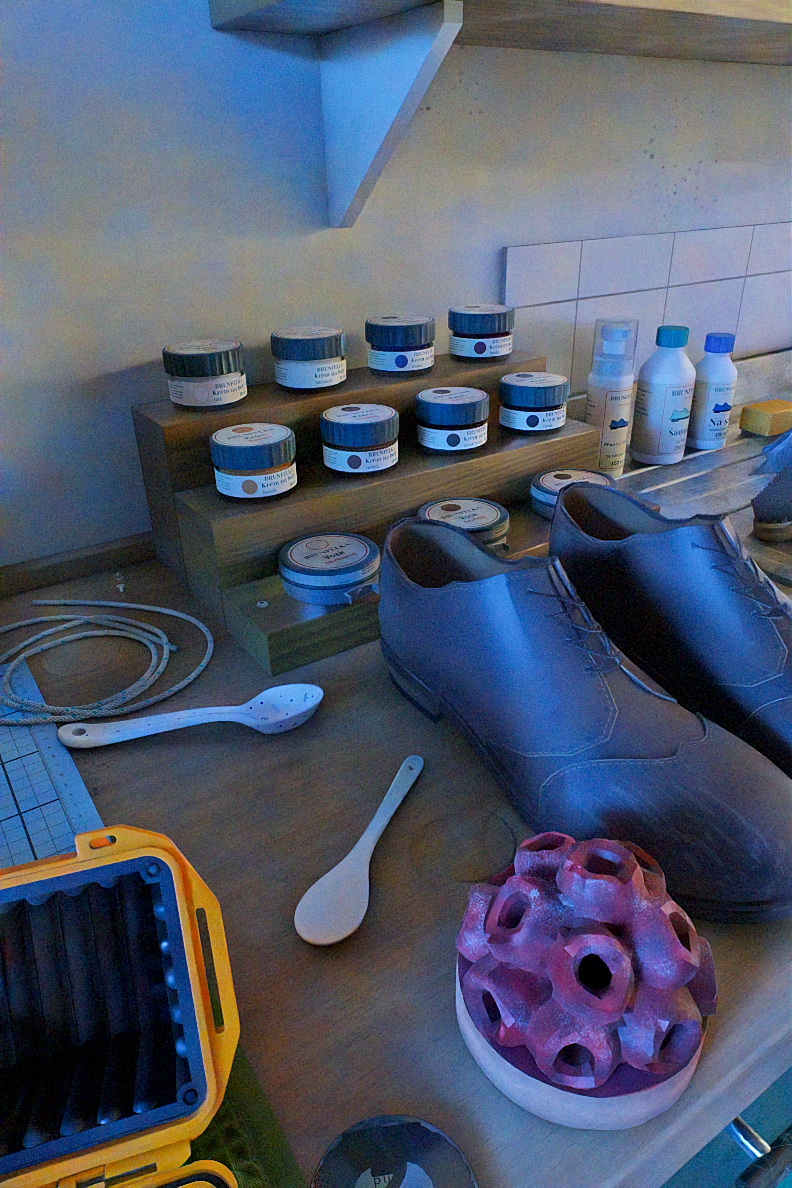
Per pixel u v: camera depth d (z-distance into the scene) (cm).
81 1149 24.8
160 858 26.1
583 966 29.1
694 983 28.9
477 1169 27.4
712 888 34.5
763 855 34.0
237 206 66.0
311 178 68.5
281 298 71.1
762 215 101.8
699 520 51.8
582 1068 27.5
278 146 66.0
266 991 33.5
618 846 29.8
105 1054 29.3
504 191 79.5
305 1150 28.0
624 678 40.7
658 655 50.0
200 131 62.3
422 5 53.4
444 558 53.7
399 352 69.8
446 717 50.0
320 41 64.2
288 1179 27.0
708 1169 45.0
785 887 34.2
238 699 52.2
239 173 65.1
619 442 85.6
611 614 52.4
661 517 54.9
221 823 42.3
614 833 36.6
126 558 70.2
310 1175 27.3
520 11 56.4
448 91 72.2
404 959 34.7
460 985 31.2
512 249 81.7
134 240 62.7
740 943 35.0
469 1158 27.7
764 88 93.5
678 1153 29.7
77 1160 24.4
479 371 73.6
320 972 34.2
